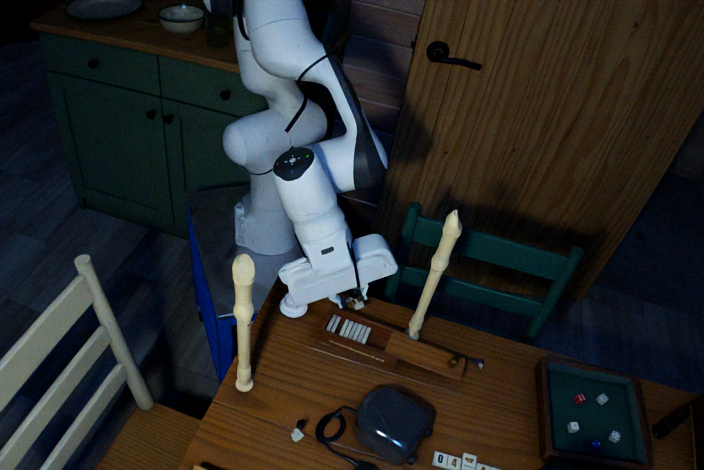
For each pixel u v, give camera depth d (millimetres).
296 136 1165
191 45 1562
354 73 1900
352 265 854
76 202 2247
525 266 1109
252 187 1268
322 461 848
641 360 2021
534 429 935
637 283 2345
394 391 890
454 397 966
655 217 2745
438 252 877
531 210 1871
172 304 1934
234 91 1584
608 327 2128
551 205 1848
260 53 881
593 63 1461
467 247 1116
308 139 1194
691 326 2191
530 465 883
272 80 1090
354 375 974
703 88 1471
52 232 2103
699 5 1293
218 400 901
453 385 984
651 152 1656
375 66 1859
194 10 1638
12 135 2533
